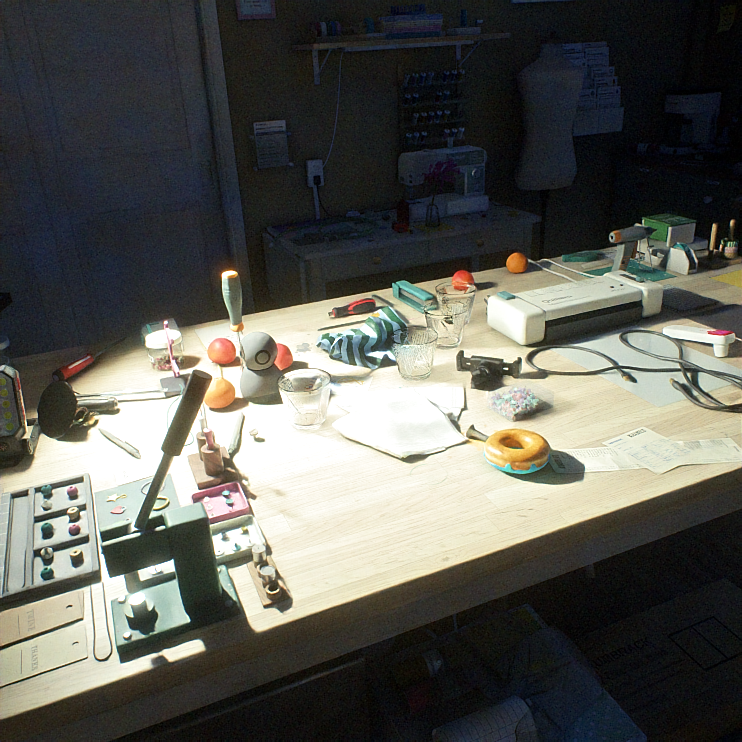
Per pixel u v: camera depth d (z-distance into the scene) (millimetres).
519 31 3353
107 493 1026
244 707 1024
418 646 1378
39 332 3026
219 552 886
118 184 2971
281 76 3007
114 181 2961
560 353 1393
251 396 1255
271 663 852
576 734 1180
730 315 1525
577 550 1000
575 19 3444
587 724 1196
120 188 2980
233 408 1252
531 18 3353
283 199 3207
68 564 883
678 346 1377
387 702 1265
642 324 1507
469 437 1120
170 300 3240
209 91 2923
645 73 3715
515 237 3127
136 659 744
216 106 2941
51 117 2792
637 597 2014
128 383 1370
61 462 1115
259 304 3348
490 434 1125
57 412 1186
